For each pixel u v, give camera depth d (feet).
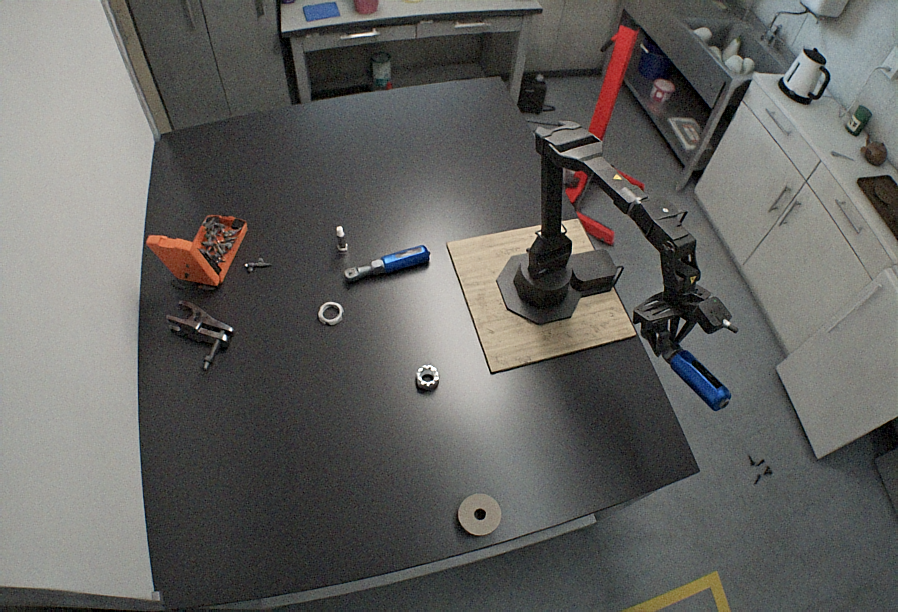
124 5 5.670
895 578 5.644
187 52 6.623
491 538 3.304
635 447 3.685
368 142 5.169
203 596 2.932
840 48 6.484
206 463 3.418
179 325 3.793
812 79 6.280
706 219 8.952
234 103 7.628
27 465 2.002
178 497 3.267
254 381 3.776
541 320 4.128
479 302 4.215
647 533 6.088
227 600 2.941
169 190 4.719
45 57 2.710
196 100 7.350
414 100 5.566
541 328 4.125
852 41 6.230
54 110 2.832
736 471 6.545
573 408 3.825
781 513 6.219
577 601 5.627
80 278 3.027
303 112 5.382
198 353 3.857
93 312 3.146
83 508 2.404
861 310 5.480
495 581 5.729
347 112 5.406
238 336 3.960
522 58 8.073
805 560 5.849
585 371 3.990
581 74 10.928
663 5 8.073
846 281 6.038
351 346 3.983
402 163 5.033
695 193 9.162
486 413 3.770
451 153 5.146
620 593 5.682
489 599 5.612
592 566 5.858
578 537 6.047
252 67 7.197
